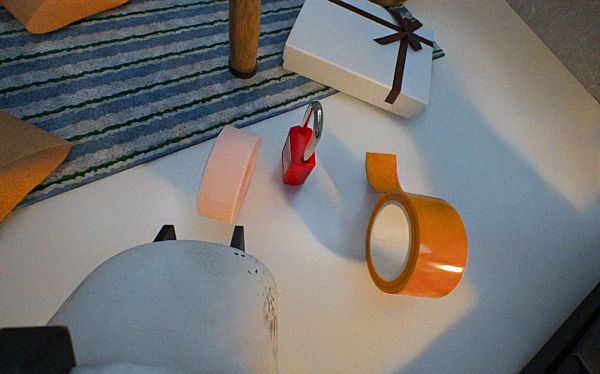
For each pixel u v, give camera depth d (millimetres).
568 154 360
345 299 217
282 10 324
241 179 165
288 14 324
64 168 199
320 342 201
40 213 189
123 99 231
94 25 252
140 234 199
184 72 257
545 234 296
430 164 294
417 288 175
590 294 275
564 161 352
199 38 277
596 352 202
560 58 451
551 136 366
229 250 100
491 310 245
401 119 309
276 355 85
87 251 187
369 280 228
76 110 218
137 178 213
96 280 84
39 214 188
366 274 229
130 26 262
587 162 363
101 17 258
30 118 207
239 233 126
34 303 169
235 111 254
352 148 276
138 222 201
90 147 210
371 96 290
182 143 229
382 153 283
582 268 290
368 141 285
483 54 402
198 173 227
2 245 177
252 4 202
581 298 274
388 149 287
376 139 289
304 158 199
